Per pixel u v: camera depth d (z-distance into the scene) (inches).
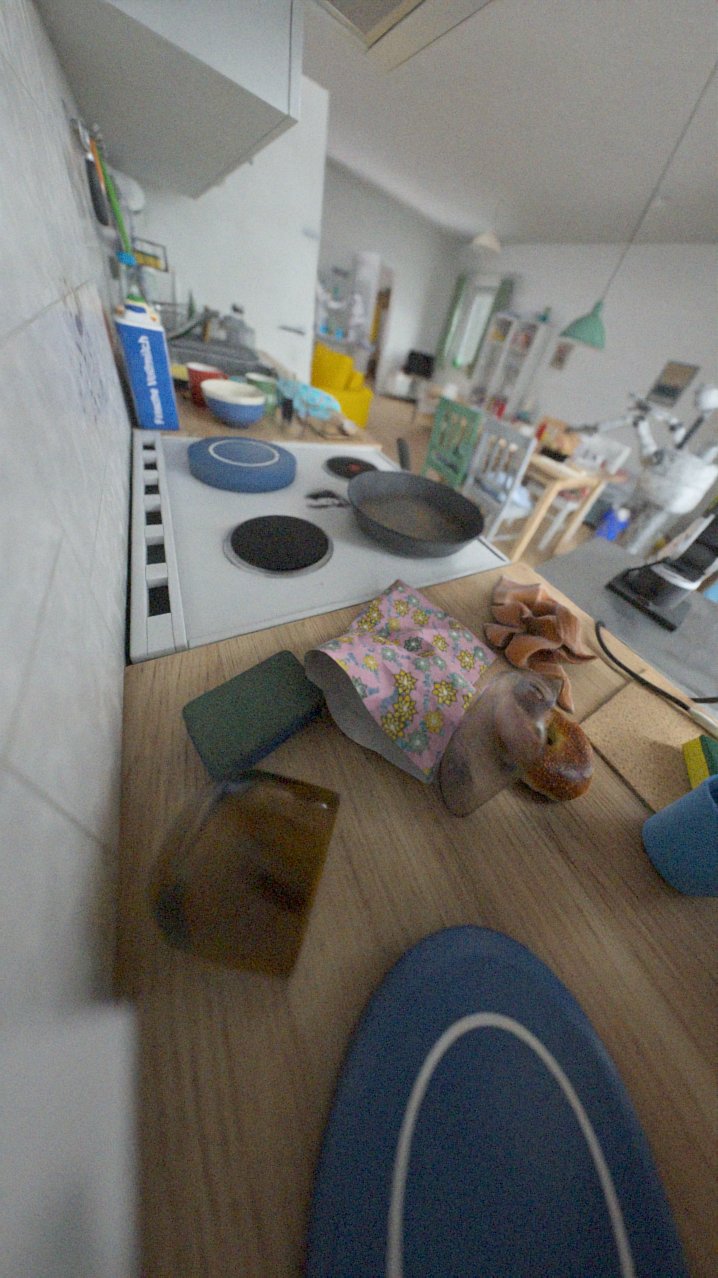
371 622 15.48
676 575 24.07
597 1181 5.61
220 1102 5.75
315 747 10.73
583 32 67.13
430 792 10.52
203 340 60.50
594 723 14.14
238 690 10.38
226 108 21.71
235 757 8.91
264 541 18.69
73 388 11.06
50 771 5.45
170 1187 5.13
